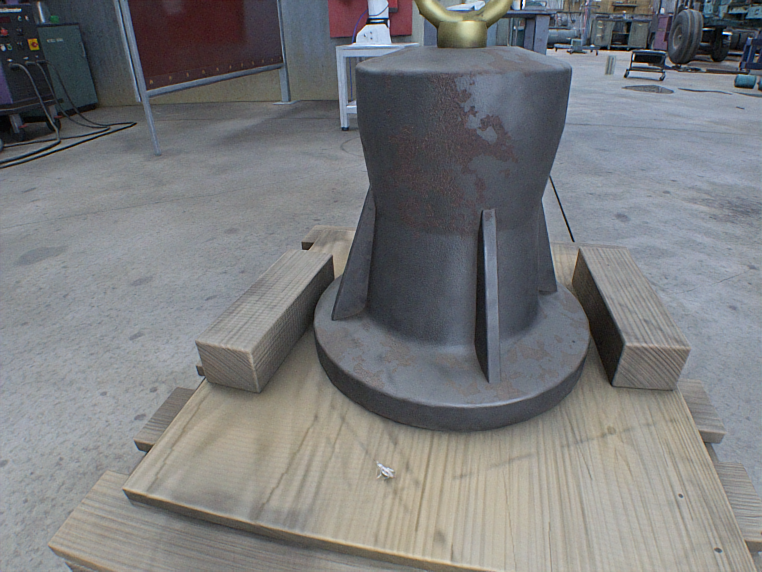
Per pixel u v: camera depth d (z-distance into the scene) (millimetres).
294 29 3514
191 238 1309
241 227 1369
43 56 2897
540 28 1880
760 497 534
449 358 505
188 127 2920
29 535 514
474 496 416
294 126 2773
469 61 382
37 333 901
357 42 2466
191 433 490
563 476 430
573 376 507
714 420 505
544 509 400
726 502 391
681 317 895
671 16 9525
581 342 540
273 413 515
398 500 415
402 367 503
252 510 407
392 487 427
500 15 429
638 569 346
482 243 449
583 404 513
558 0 12612
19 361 820
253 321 559
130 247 1268
